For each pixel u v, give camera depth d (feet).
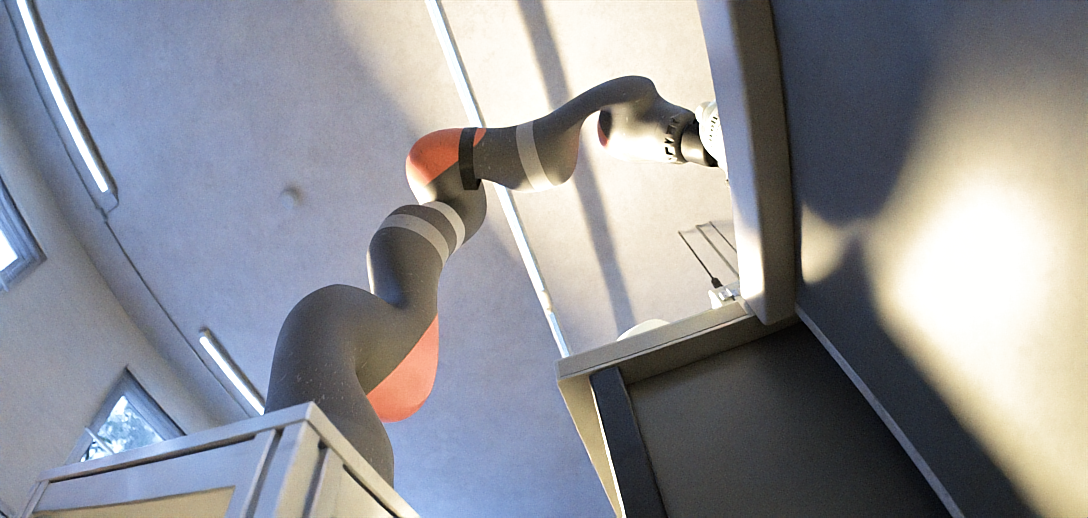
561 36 7.305
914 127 0.598
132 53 6.075
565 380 1.437
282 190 7.903
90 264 7.762
